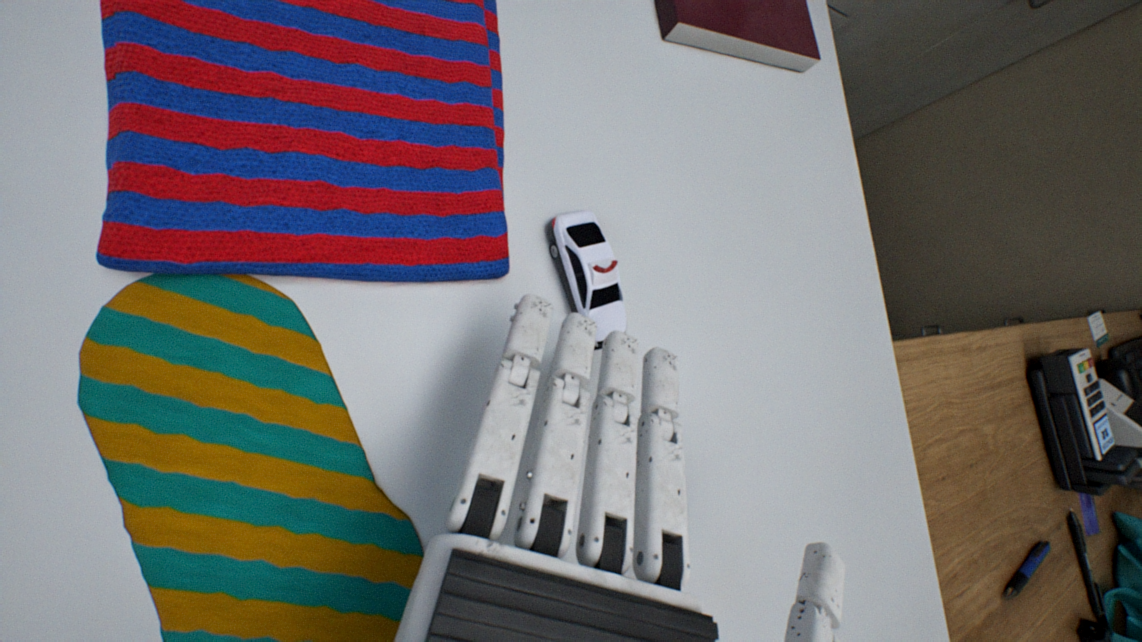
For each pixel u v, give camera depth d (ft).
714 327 0.899
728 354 0.905
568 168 0.791
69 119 0.482
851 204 1.235
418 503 0.584
